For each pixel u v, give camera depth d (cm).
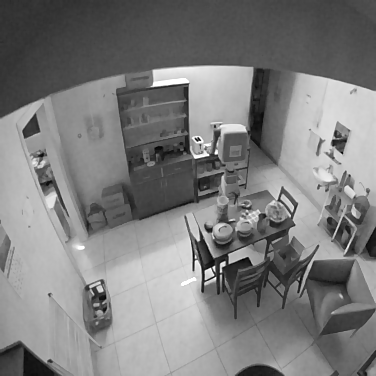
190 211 385.9
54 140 189.1
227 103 364.1
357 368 266.9
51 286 142.5
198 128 359.9
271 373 182.6
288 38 71.6
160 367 219.5
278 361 256.5
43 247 140.2
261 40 66.9
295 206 310.4
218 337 259.6
